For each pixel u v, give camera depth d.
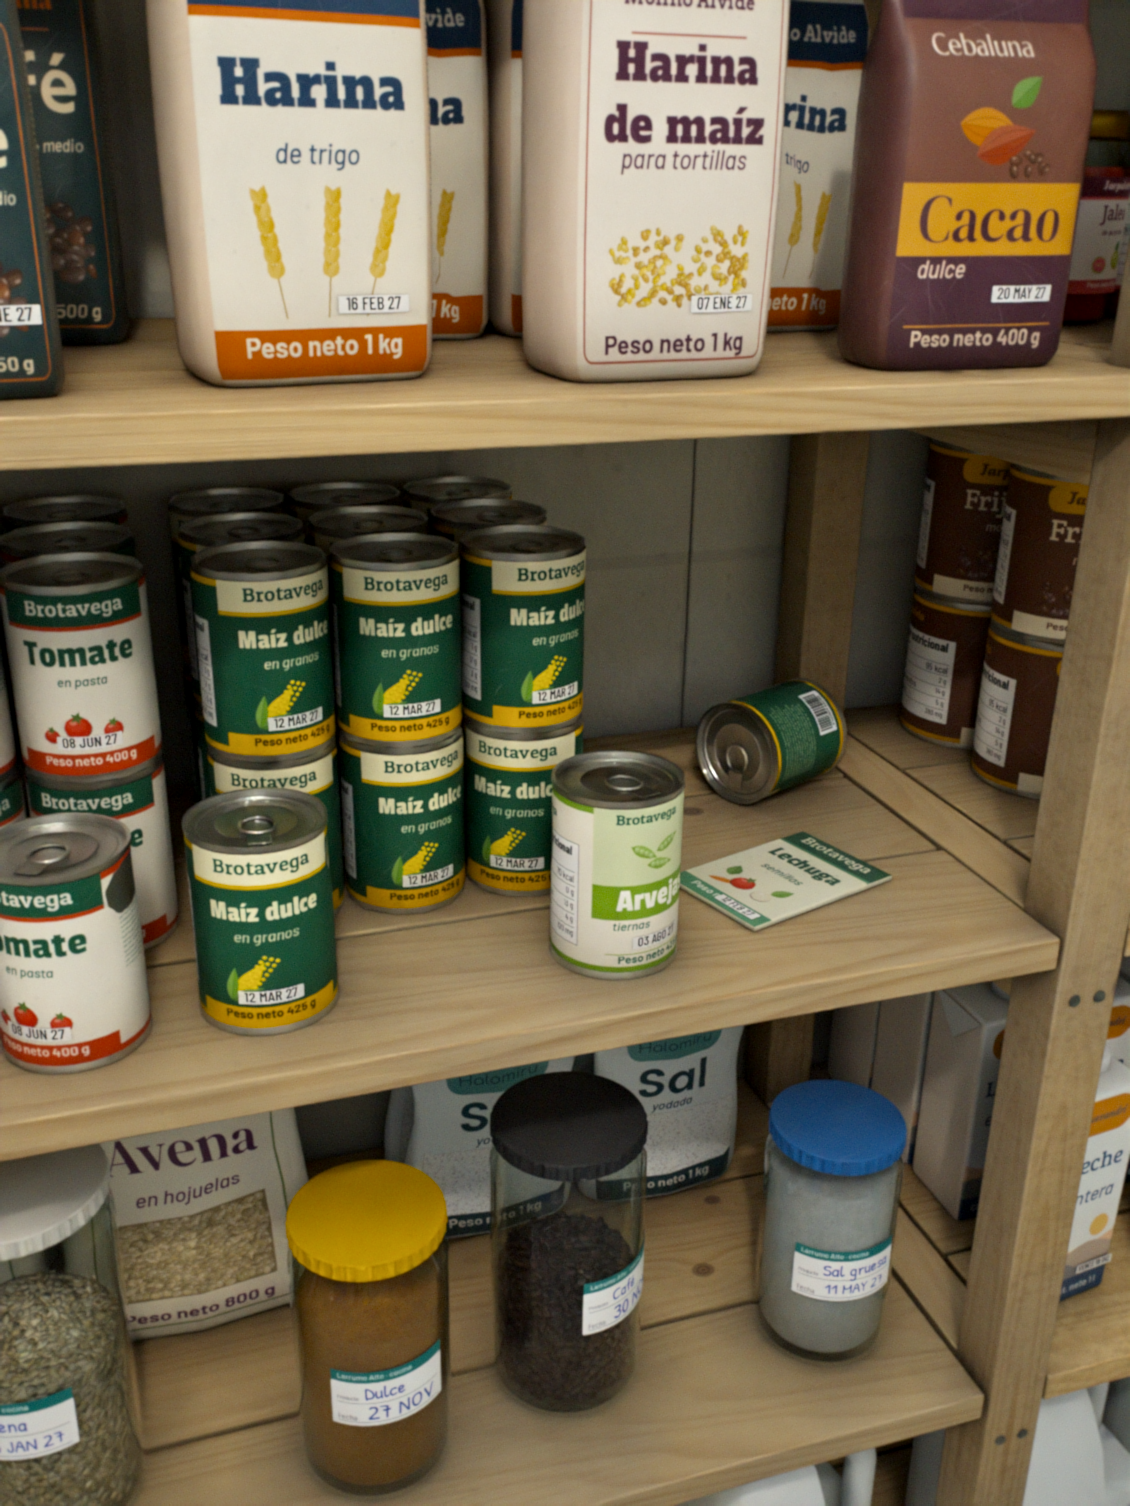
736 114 0.655
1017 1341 0.986
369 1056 0.740
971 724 1.133
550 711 0.859
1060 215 0.723
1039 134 0.703
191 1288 1.016
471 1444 0.955
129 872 0.723
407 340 0.673
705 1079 1.157
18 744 0.869
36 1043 0.716
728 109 0.653
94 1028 0.719
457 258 0.821
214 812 0.761
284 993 0.749
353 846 0.875
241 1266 1.028
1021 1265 0.958
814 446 1.086
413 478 1.042
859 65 0.856
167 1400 0.986
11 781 0.794
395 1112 1.162
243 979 0.743
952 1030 1.130
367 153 0.635
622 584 1.127
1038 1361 1.002
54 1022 0.711
